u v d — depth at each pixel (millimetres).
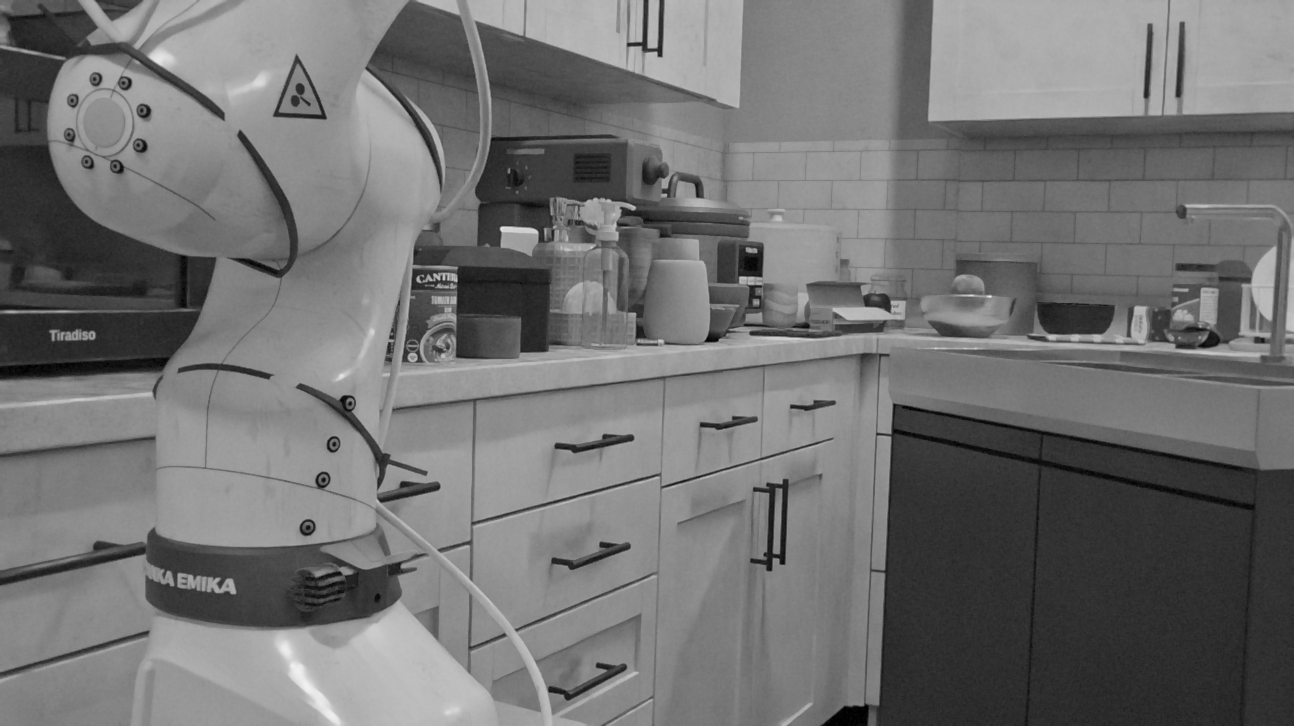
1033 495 1963
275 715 609
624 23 2413
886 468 2830
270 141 579
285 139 587
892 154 3424
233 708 617
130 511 1104
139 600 1119
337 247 677
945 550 2168
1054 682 1918
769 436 2387
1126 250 3171
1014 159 3281
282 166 589
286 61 584
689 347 2088
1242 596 1601
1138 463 1764
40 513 1026
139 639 1125
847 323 2888
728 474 2231
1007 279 3077
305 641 626
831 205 3506
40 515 1026
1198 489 1666
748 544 2328
